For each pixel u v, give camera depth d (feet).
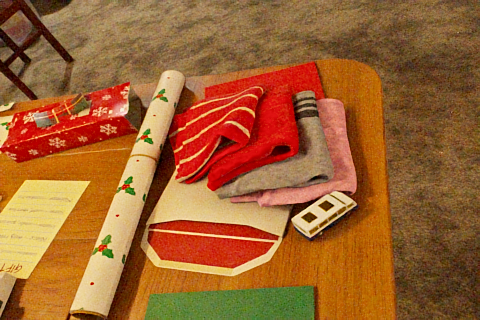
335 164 1.999
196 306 1.771
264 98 2.332
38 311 1.978
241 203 2.063
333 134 2.109
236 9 8.490
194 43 8.063
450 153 4.948
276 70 2.710
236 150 2.079
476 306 3.812
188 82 2.874
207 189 2.179
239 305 1.725
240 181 1.987
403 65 6.138
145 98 2.882
